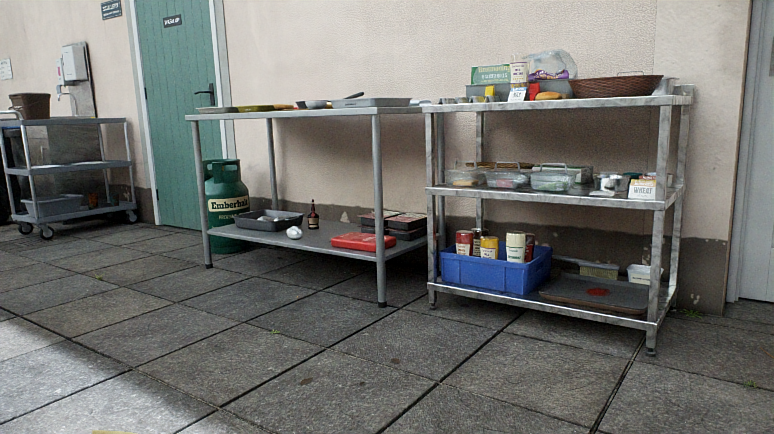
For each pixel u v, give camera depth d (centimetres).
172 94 395.8
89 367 184.4
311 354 188.9
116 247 361.3
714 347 184.4
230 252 334.5
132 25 407.5
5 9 531.7
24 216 393.1
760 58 208.2
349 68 296.5
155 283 278.0
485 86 228.4
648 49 209.9
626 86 172.1
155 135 417.8
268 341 201.1
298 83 320.6
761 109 213.2
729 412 145.5
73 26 461.2
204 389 166.8
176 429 145.8
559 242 244.1
